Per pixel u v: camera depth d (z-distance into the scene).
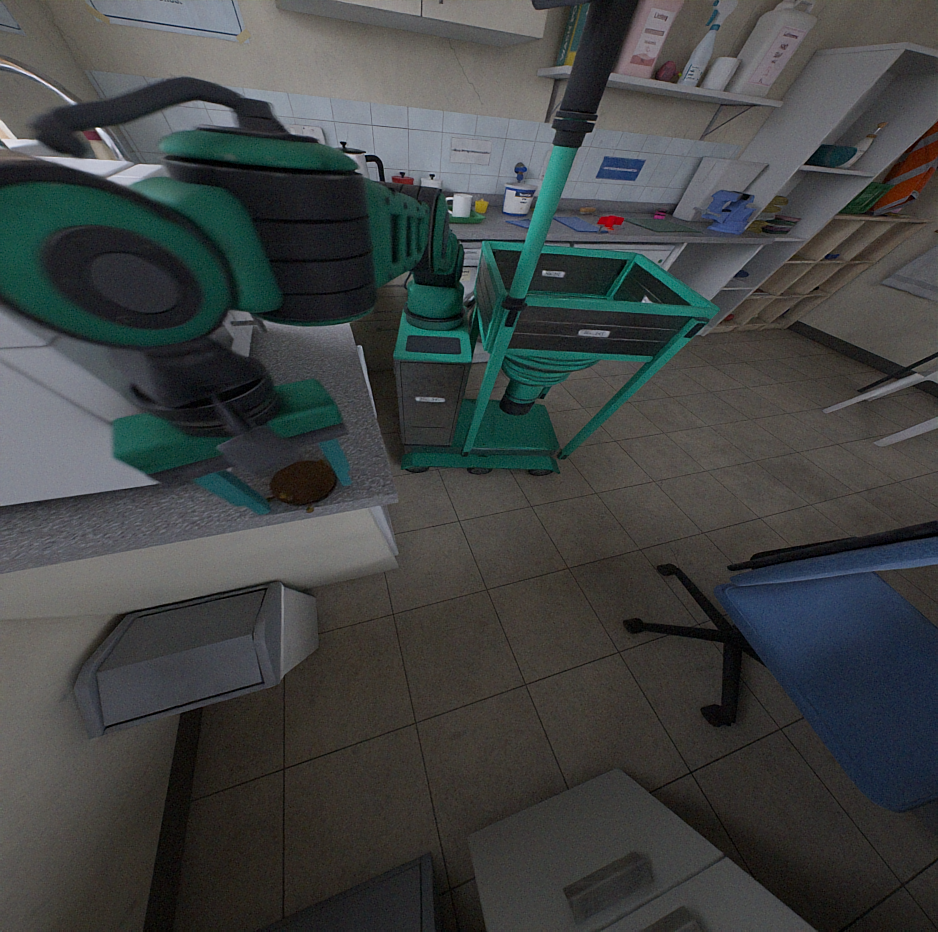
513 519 1.270
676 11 1.081
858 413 2.000
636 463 1.541
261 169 0.114
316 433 0.233
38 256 0.088
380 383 1.829
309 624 0.872
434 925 0.527
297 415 0.208
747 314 2.589
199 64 1.030
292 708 0.825
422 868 0.644
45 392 0.199
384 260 0.205
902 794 0.510
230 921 0.606
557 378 0.967
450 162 1.417
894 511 1.456
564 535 1.238
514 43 1.074
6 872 0.407
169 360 0.133
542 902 0.490
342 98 1.170
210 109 1.120
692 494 1.433
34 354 0.175
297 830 0.688
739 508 1.398
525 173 1.526
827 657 0.638
